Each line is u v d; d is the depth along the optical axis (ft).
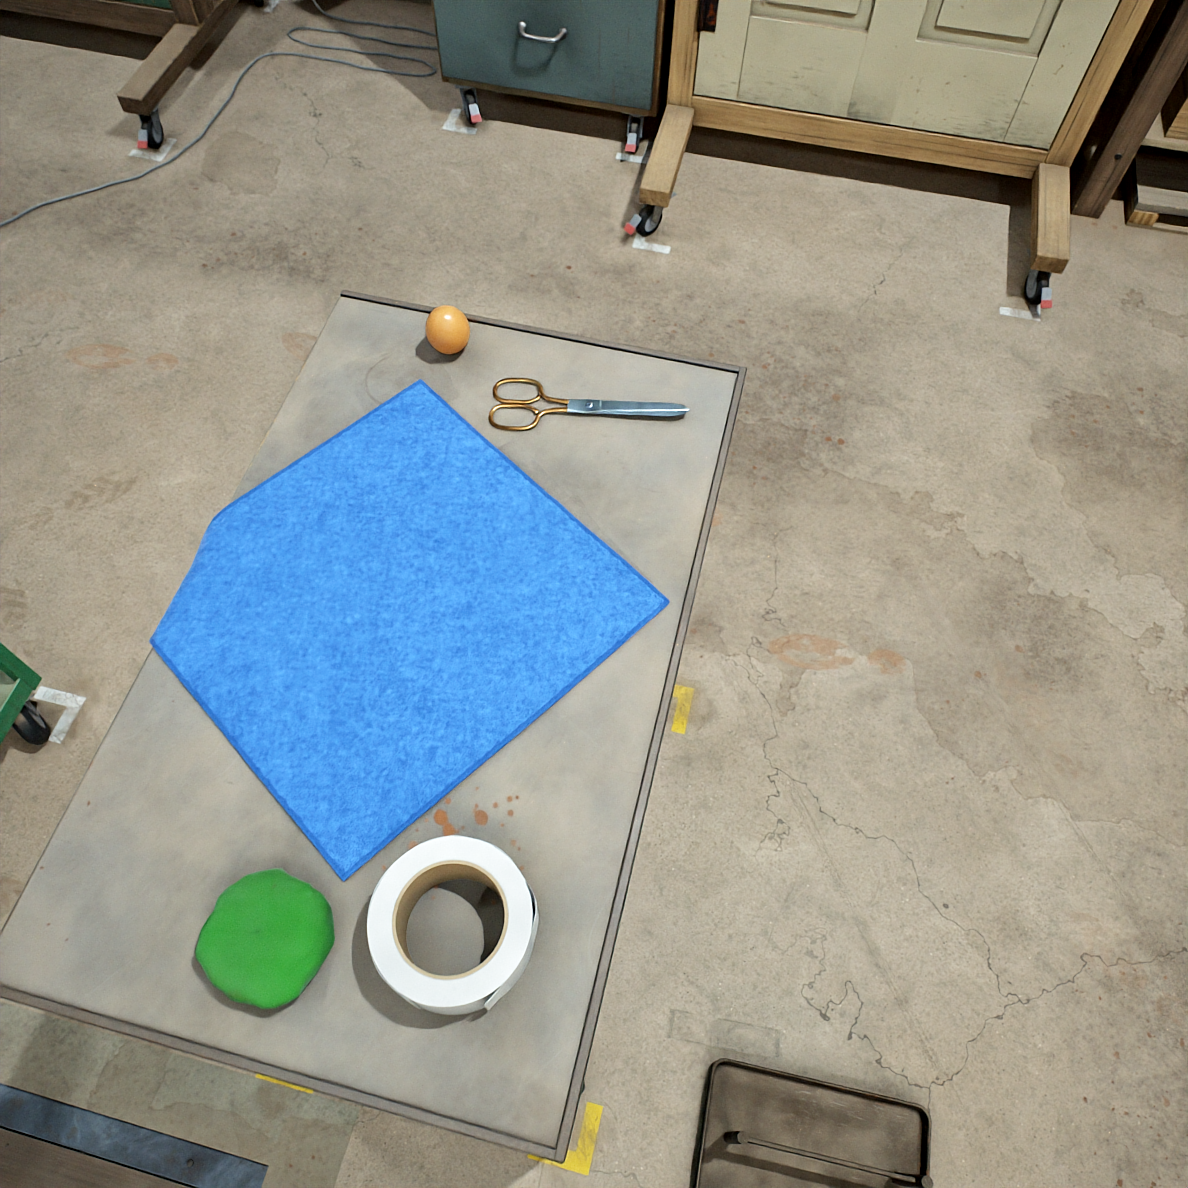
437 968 2.322
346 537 2.914
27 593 6.008
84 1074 4.690
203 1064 4.716
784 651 5.856
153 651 2.733
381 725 2.616
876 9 6.731
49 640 5.849
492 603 2.806
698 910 5.098
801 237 7.671
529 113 8.421
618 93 7.695
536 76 7.746
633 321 7.202
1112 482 6.506
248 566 2.863
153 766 2.565
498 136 8.261
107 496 6.376
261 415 6.726
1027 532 6.300
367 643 2.740
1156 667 5.825
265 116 8.368
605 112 8.437
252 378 6.893
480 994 2.149
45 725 5.563
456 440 3.104
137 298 7.274
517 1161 4.526
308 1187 4.467
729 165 8.099
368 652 2.726
